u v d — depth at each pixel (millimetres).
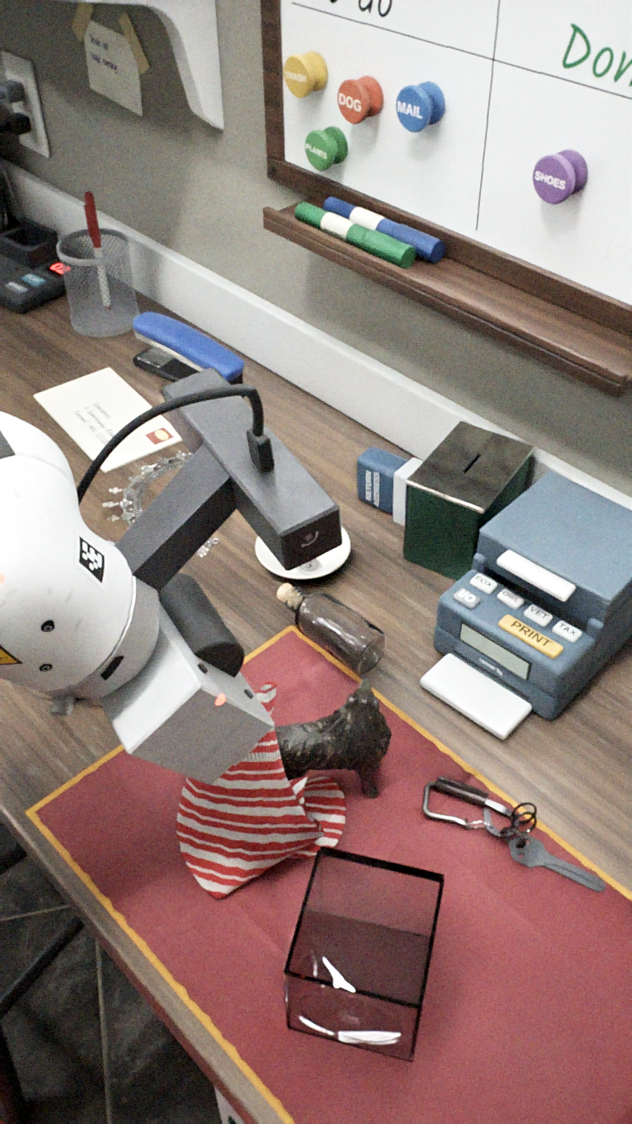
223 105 966
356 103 790
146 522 464
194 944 620
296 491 431
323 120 859
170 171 1085
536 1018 586
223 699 476
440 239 818
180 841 640
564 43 659
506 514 769
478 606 748
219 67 940
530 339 722
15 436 440
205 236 1096
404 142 803
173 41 910
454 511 806
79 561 421
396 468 885
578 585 714
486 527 758
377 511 924
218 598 844
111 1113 1246
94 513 926
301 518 419
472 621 741
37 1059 1294
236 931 626
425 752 725
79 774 714
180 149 1052
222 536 901
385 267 798
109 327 1168
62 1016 1334
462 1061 568
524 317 750
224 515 460
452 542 828
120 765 719
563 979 603
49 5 1103
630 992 596
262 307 1056
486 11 691
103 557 440
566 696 734
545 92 687
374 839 673
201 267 1122
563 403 827
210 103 953
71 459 987
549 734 737
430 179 802
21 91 1216
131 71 1047
